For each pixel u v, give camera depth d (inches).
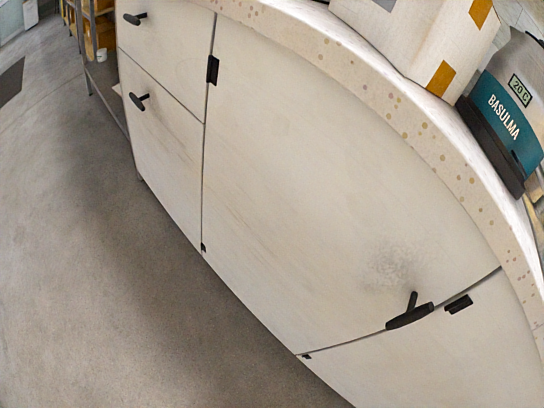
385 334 14.42
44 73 50.68
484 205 5.74
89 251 31.51
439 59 6.92
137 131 28.33
